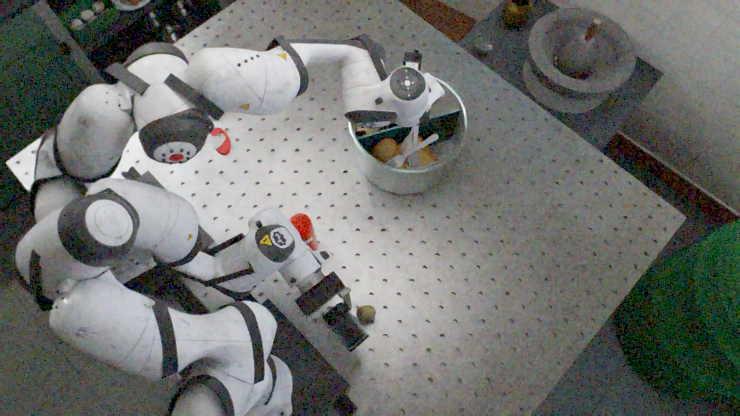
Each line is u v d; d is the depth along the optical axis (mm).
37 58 1953
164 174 1445
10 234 2325
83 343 682
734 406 2057
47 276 696
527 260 1355
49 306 751
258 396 941
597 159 1478
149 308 743
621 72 1816
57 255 669
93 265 678
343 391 1177
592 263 1353
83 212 660
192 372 839
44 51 1958
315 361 1203
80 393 2057
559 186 1442
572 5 2129
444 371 1241
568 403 2061
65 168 885
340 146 1486
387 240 1373
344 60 1026
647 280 2044
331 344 1264
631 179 1453
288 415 1150
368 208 1410
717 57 1842
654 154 2391
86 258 665
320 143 1490
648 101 2201
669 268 1897
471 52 2073
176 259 906
